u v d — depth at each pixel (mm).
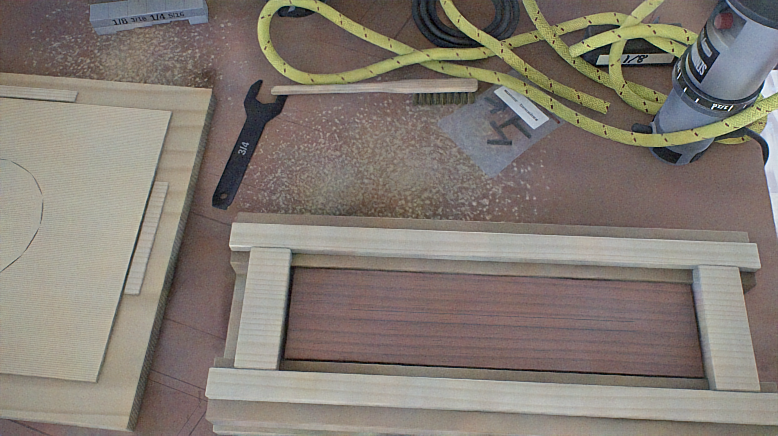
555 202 605
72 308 542
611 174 616
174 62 673
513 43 666
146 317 542
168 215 580
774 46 462
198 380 541
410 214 601
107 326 536
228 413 489
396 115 645
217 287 574
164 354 550
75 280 552
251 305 511
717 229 592
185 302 568
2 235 570
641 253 528
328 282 531
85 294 547
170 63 671
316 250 533
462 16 676
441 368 501
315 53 676
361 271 535
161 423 527
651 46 641
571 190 609
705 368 502
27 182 591
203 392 537
